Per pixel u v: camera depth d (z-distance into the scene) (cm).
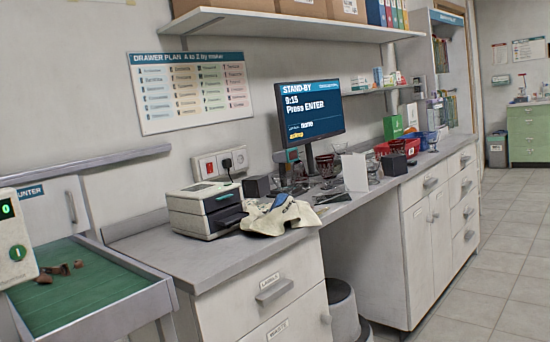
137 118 133.9
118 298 72.8
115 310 66.3
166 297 74.1
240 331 98.2
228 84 163.8
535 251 256.5
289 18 148.9
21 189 105.0
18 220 57.7
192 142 151.4
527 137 471.2
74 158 117.9
